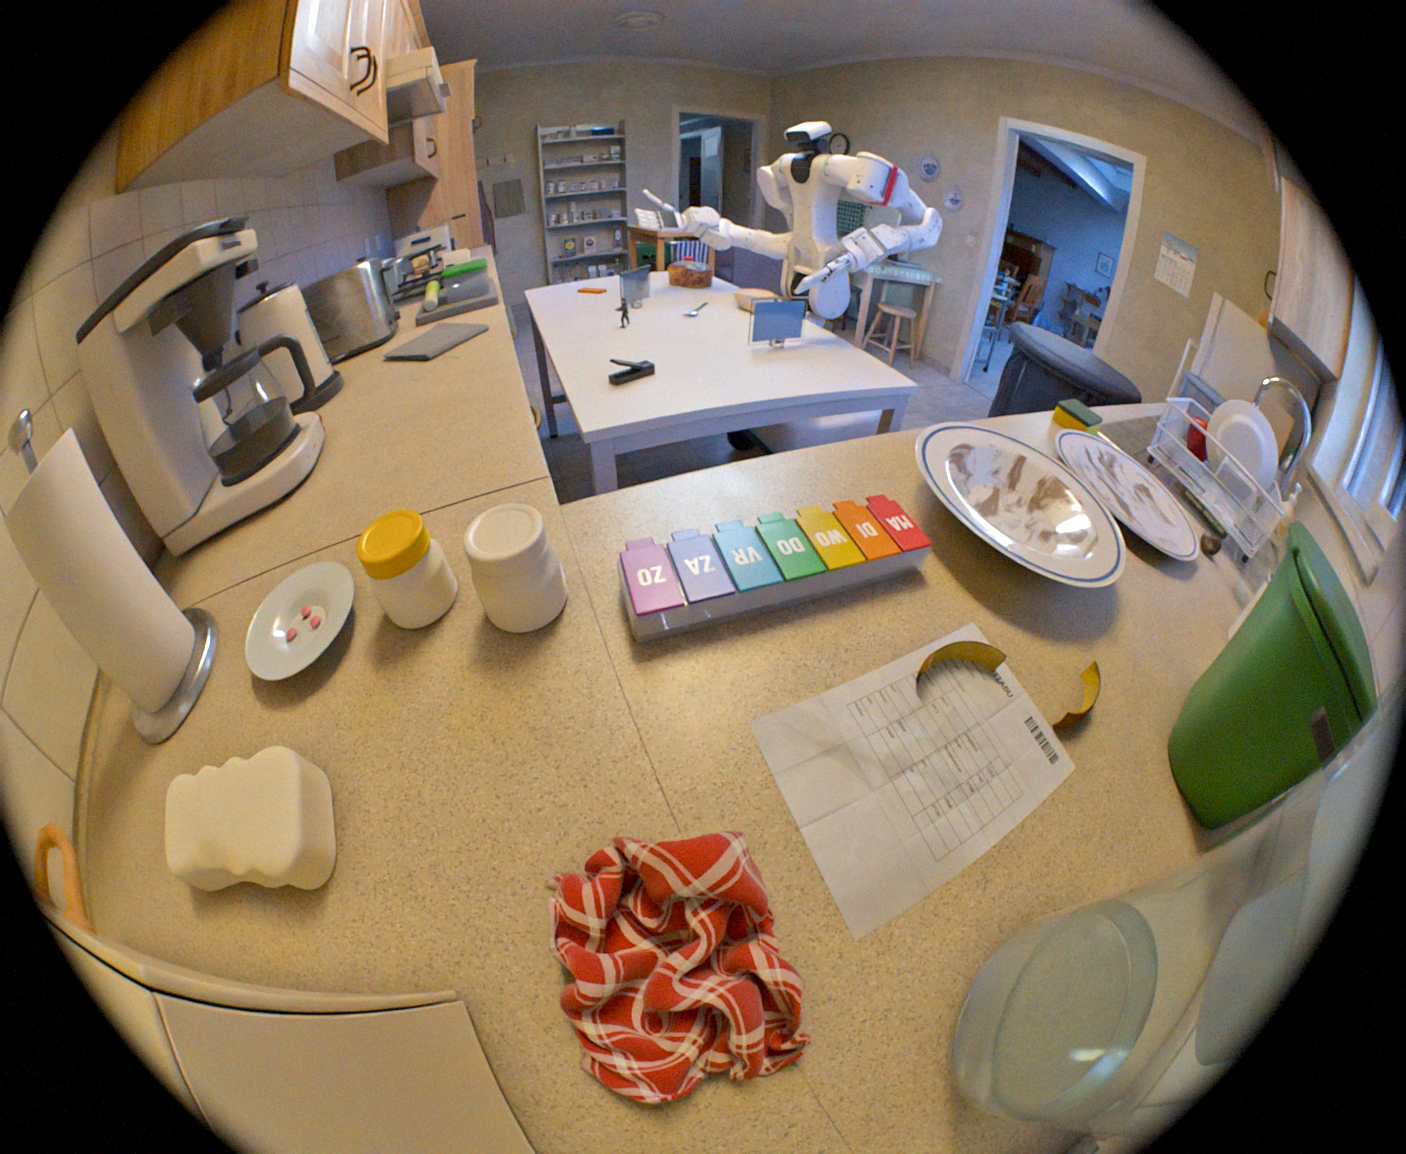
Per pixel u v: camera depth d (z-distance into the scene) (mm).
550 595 263
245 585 290
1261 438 318
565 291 1558
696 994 118
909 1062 104
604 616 281
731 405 824
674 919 149
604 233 3844
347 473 403
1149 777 180
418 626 266
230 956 93
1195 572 317
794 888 174
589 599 291
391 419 484
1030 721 223
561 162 3036
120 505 236
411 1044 74
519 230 3485
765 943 140
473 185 1822
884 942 151
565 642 267
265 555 317
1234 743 120
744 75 2841
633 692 246
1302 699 66
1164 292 1143
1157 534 352
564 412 2338
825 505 359
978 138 1680
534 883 173
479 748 218
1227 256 607
